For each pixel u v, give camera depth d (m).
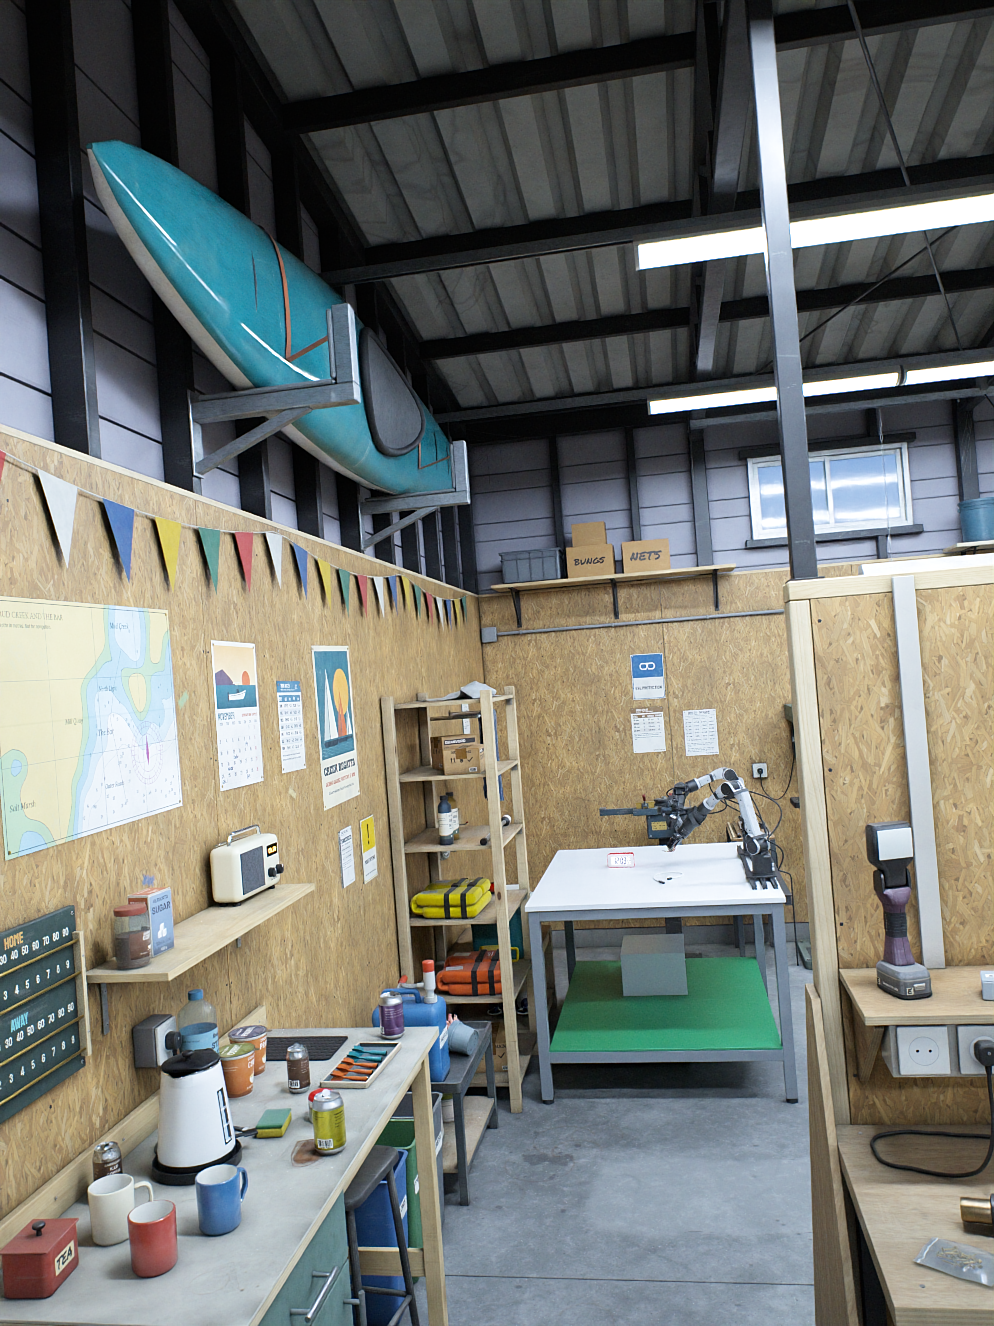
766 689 6.589
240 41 3.382
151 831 2.429
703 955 6.401
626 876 4.837
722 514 6.734
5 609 1.952
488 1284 3.097
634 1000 4.919
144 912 2.130
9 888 1.903
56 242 2.327
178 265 2.264
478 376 6.392
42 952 1.960
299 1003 3.253
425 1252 2.808
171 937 2.258
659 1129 4.047
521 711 6.861
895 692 2.035
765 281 5.251
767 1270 3.061
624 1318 2.886
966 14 3.353
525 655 6.857
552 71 3.571
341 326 2.748
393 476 4.044
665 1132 4.017
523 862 4.944
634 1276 3.082
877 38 3.582
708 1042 4.305
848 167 4.436
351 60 3.556
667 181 4.353
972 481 6.387
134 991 2.301
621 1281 3.061
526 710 6.855
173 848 2.527
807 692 2.063
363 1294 2.003
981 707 2.007
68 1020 2.024
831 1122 1.975
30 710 2.003
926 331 5.931
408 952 4.377
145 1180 2.065
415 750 4.943
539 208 4.502
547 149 4.154
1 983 1.837
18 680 1.974
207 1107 2.069
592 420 6.781
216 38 3.280
